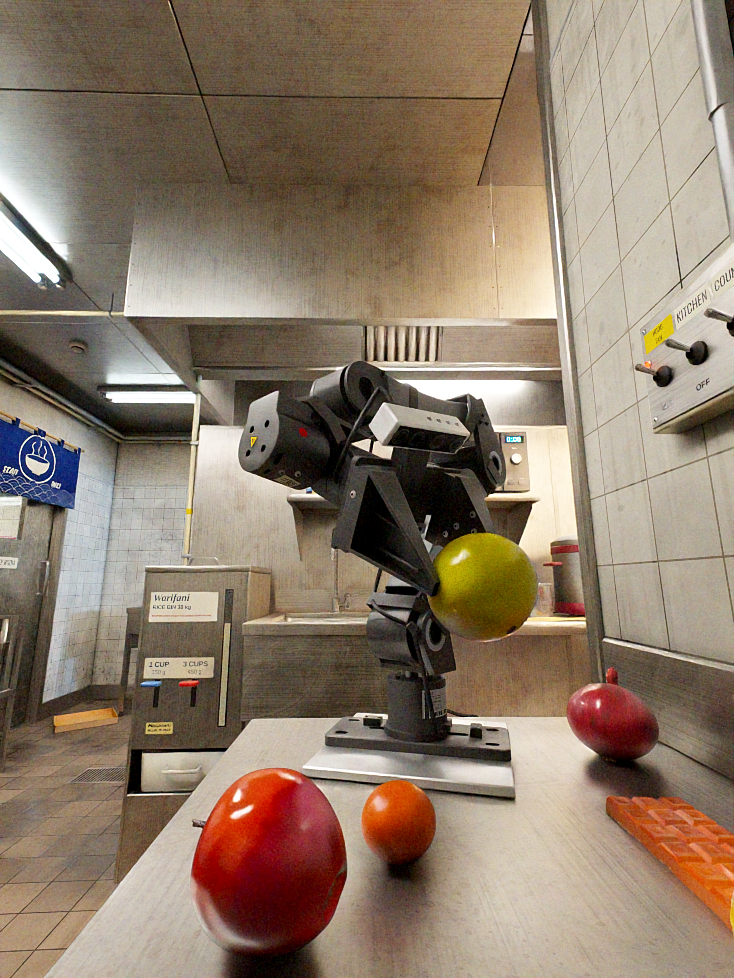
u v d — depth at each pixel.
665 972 0.220
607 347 0.665
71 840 1.858
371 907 0.260
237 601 1.680
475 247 1.748
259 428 0.404
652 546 0.563
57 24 1.302
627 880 0.285
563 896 0.270
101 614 4.280
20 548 3.386
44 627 3.584
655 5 0.569
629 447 0.611
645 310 0.578
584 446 0.732
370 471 0.337
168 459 4.585
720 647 0.460
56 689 3.693
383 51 1.358
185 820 0.356
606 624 0.669
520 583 0.304
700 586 0.486
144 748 1.581
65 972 0.221
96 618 4.232
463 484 0.401
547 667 2.093
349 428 0.455
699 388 0.442
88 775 2.478
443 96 1.480
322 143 1.630
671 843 0.303
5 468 3.087
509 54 1.369
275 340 2.277
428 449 0.389
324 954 0.228
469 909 0.259
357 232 1.754
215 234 1.744
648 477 0.571
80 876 1.631
